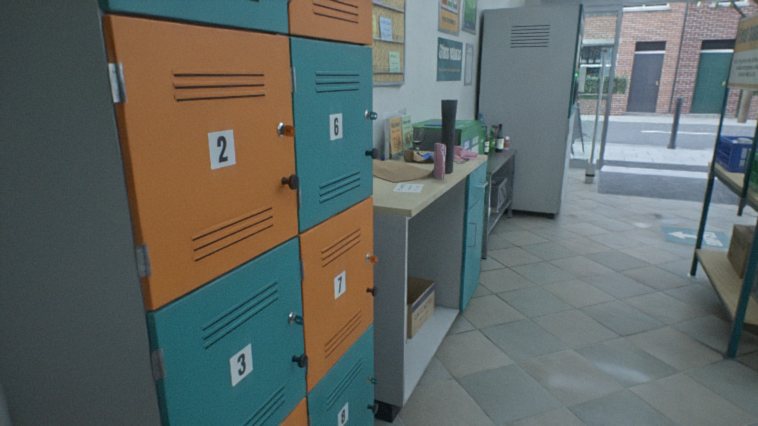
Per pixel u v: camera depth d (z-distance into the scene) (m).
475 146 3.128
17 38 0.681
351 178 1.270
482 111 4.482
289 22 0.946
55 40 0.650
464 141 2.839
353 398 1.450
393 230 1.645
